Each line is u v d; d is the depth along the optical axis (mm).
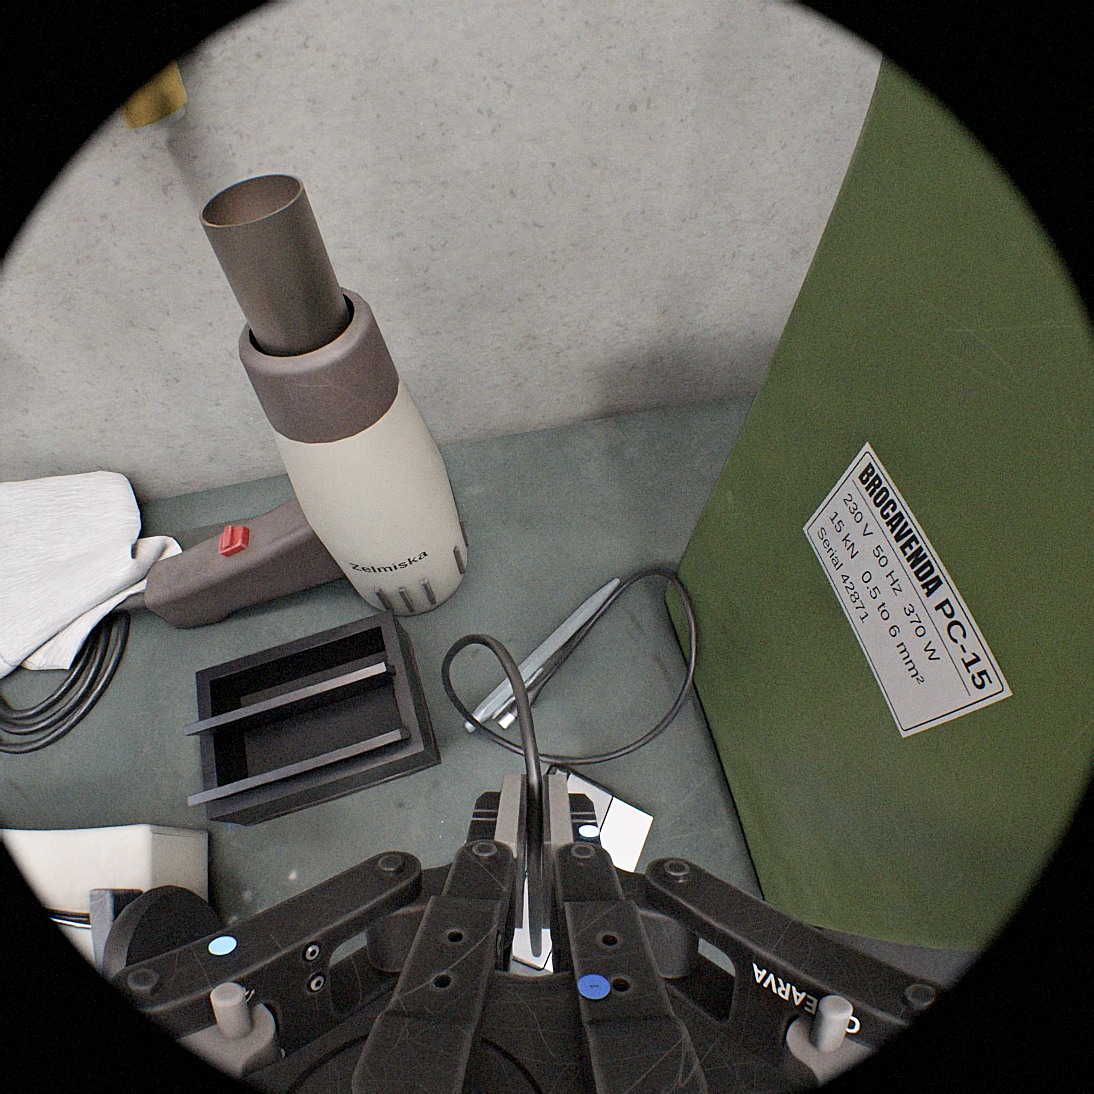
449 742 310
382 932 93
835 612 161
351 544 263
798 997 70
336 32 196
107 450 367
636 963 69
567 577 363
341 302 188
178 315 296
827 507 156
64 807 287
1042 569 89
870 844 157
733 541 224
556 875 98
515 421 438
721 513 231
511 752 307
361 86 220
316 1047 58
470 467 413
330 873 275
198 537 386
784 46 228
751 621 221
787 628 193
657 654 334
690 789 294
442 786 298
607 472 408
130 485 386
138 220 243
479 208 285
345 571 307
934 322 104
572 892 93
